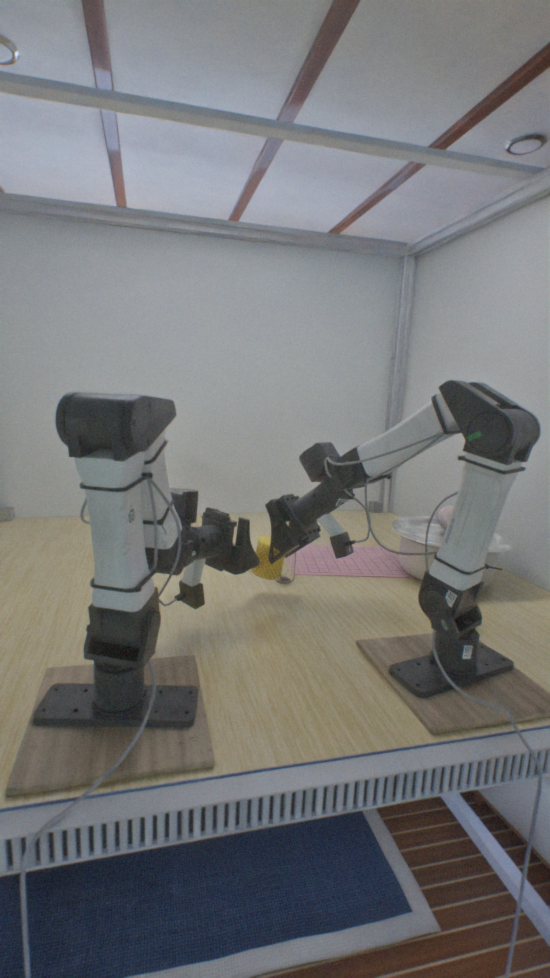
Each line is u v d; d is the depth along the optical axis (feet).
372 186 5.258
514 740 1.960
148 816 1.564
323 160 4.715
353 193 5.461
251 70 3.430
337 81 3.514
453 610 2.228
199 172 5.085
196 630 2.728
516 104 3.702
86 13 2.888
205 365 4.982
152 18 2.982
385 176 5.005
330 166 4.833
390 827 4.841
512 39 3.037
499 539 3.570
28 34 3.163
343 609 3.068
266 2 2.825
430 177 4.987
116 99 2.769
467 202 5.584
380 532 4.826
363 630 2.805
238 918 3.938
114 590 1.842
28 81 2.656
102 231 4.530
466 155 3.310
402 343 5.335
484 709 2.086
